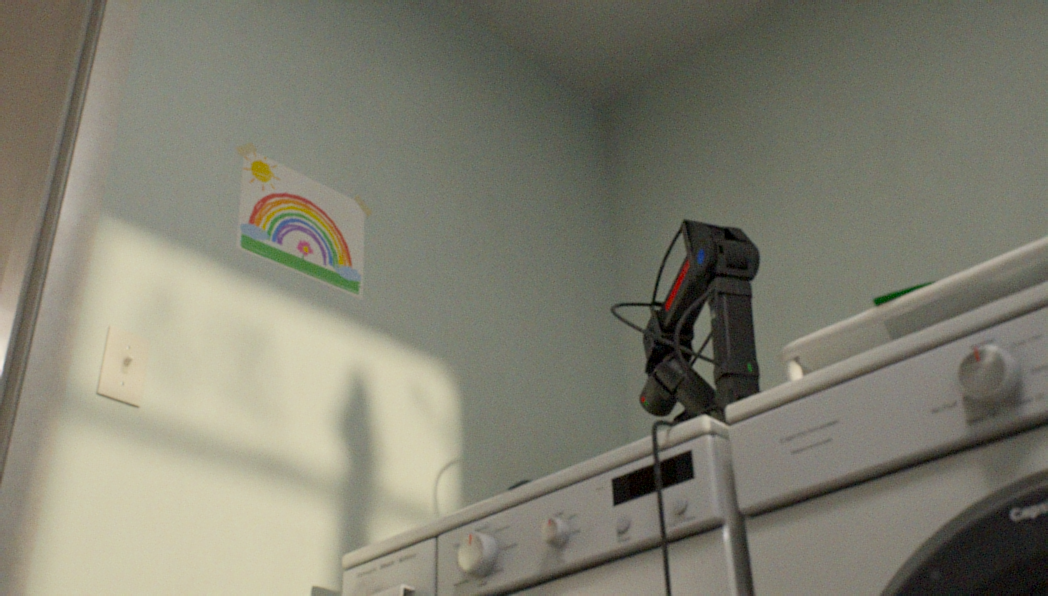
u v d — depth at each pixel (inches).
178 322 72.74
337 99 92.17
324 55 93.08
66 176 70.83
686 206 108.92
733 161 106.68
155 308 71.88
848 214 95.19
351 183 89.56
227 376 73.90
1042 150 84.79
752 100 107.77
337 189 88.13
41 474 61.74
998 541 40.60
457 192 98.97
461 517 63.29
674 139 113.45
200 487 69.31
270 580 70.40
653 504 54.14
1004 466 43.41
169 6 82.65
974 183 87.83
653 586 53.02
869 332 53.74
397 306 88.01
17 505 60.24
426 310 90.26
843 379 49.27
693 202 108.46
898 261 90.14
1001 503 41.75
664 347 76.69
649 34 113.60
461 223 97.73
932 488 45.13
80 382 66.19
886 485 46.56
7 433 61.90
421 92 100.71
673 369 75.20
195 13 84.28
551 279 104.20
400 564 65.66
